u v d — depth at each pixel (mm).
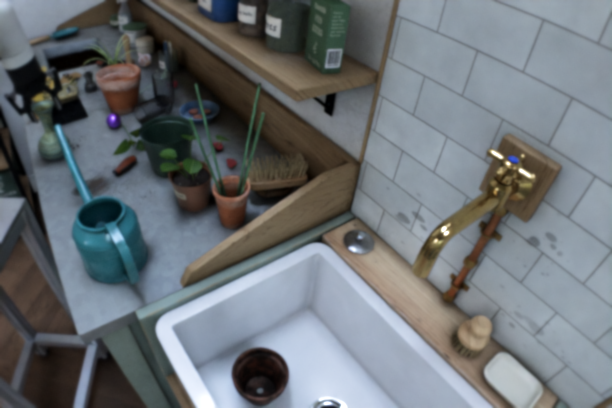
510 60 479
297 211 763
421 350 647
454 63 551
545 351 575
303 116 932
